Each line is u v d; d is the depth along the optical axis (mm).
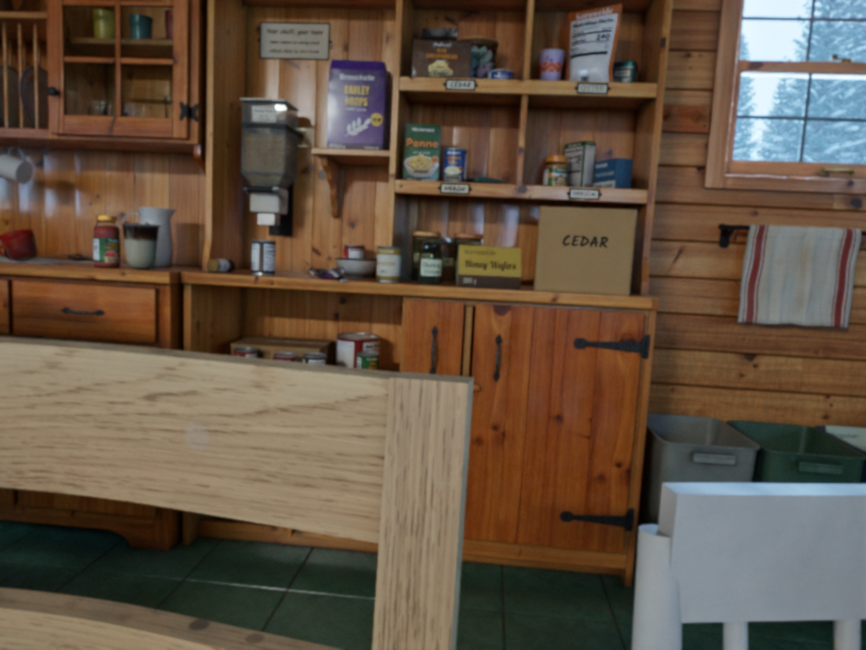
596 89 2014
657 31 2042
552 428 1975
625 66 2172
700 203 2310
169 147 2308
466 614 1830
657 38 2037
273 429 305
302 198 2428
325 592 1908
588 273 1936
